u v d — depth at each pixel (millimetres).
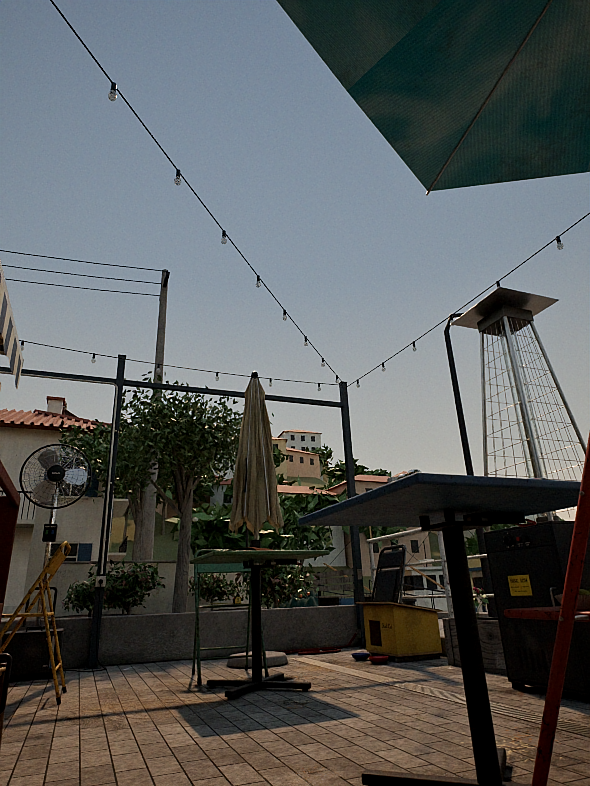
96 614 4286
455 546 1468
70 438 17038
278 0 1514
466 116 1996
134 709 2519
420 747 1734
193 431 7557
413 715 2183
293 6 1535
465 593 1421
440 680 3001
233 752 1758
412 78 1806
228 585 8338
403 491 1195
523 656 2628
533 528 2652
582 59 1837
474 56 1798
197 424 7088
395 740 1827
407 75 1792
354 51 1681
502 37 1767
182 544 7106
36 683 3474
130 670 3949
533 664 2565
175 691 2970
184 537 7140
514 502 1410
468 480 1163
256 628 3035
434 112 1944
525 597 2654
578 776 1418
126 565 8691
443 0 1615
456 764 1553
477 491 1230
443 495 1265
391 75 1778
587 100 1946
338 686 2932
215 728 2091
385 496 1249
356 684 2974
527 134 2056
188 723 2193
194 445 7124
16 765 1706
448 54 1767
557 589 2481
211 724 2160
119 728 2152
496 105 1972
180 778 1522
